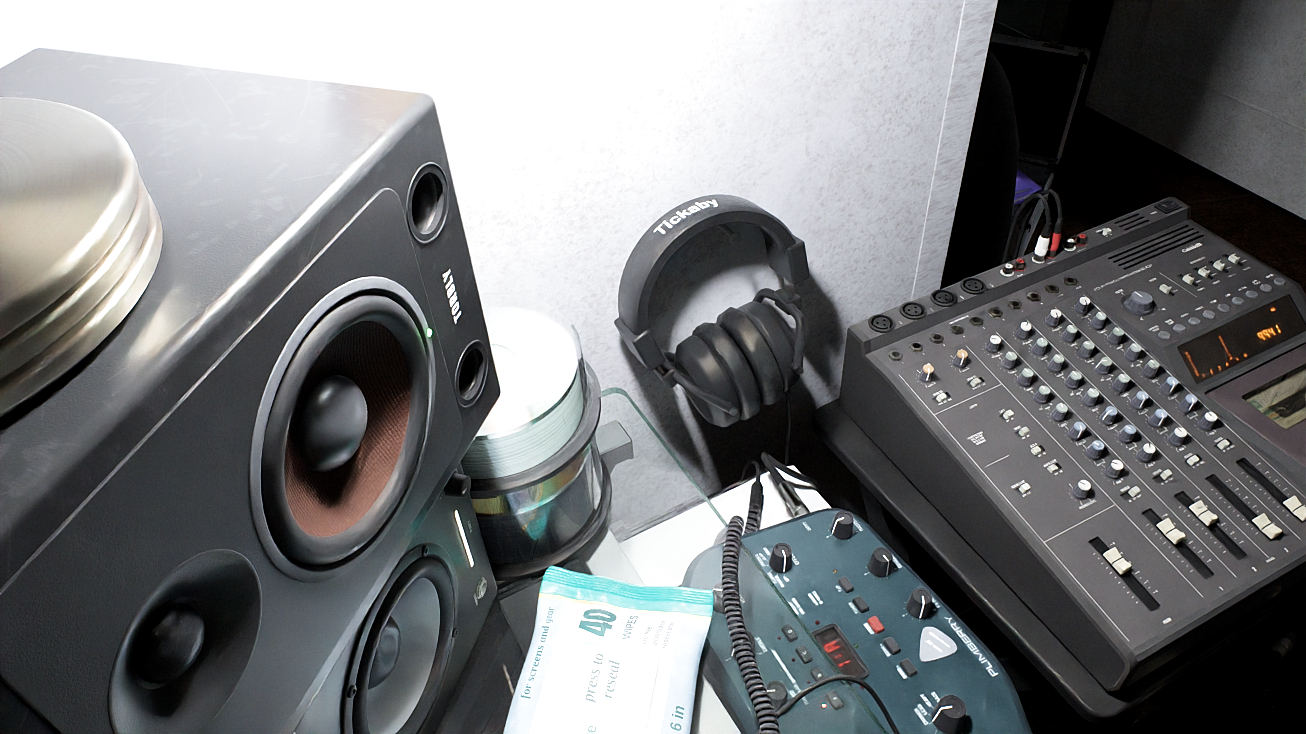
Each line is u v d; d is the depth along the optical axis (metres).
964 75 0.806
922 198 0.878
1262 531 0.750
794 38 0.693
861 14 0.711
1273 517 0.755
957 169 0.877
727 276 0.810
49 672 0.261
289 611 0.365
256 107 0.399
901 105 0.791
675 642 0.584
